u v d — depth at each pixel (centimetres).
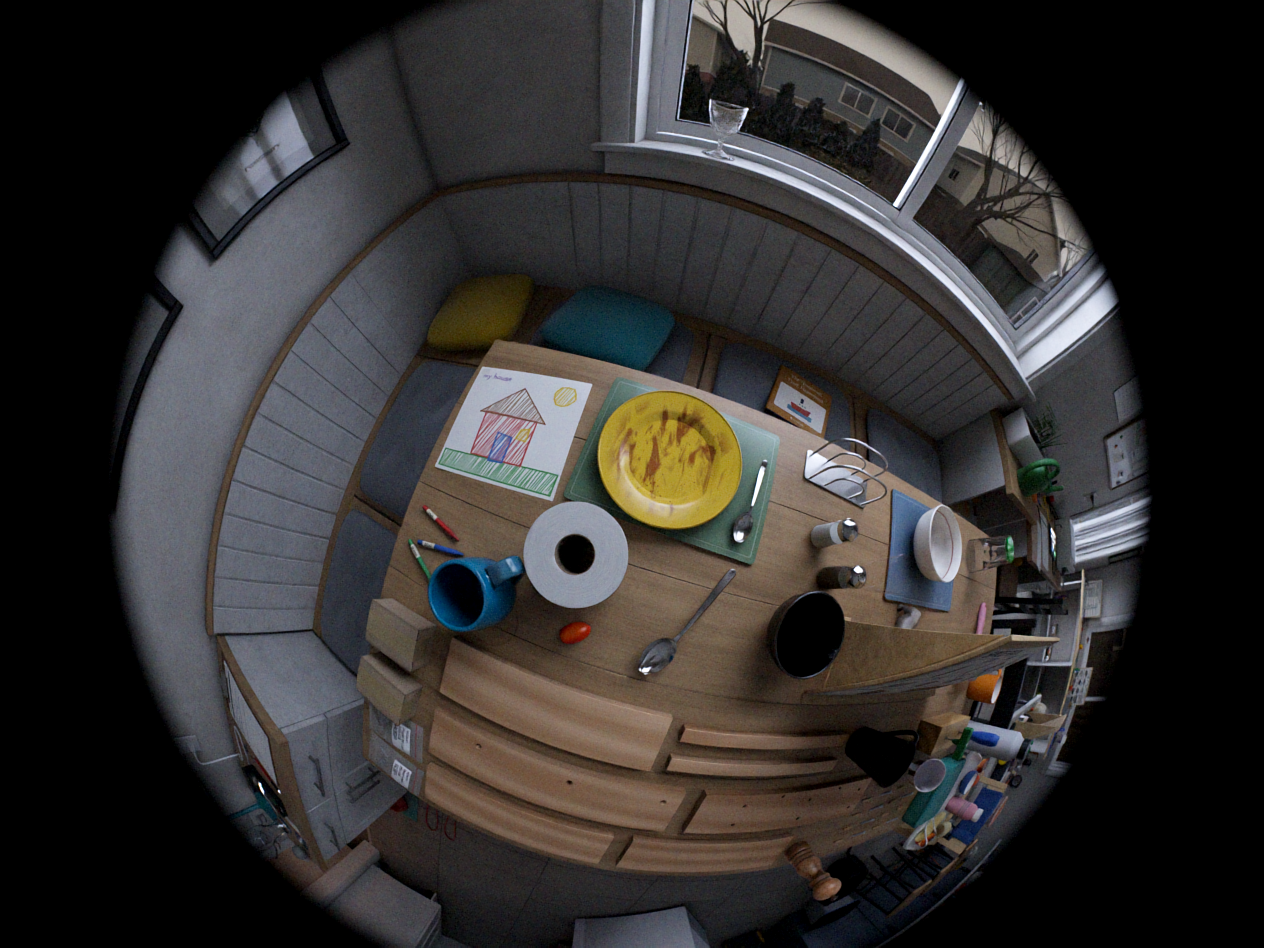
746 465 42.4
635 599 37.4
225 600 20.8
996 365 38.4
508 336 80.0
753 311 78.2
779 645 34.3
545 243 74.0
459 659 32.3
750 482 41.7
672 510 38.7
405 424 71.4
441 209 58.4
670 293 83.1
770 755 30.4
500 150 41.3
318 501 57.8
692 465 41.6
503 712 30.6
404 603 35.2
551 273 86.7
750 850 22.1
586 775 28.3
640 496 39.1
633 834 25.5
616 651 35.4
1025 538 44.1
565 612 36.6
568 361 47.2
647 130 38.8
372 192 32.5
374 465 68.1
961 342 42.9
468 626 25.7
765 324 81.0
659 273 76.7
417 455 69.5
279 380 34.8
